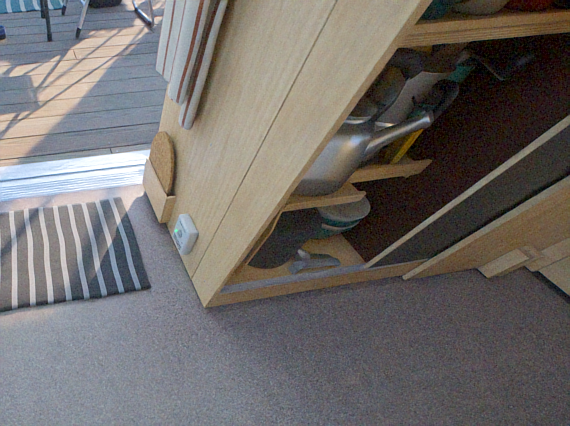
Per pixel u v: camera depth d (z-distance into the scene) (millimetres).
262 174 444
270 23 383
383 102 478
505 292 730
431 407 589
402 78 446
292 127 377
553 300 717
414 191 582
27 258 795
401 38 259
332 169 476
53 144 1086
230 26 458
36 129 1141
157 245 821
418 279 753
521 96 435
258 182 455
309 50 336
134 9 1843
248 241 503
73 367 639
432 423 573
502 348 653
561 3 391
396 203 616
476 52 472
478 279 751
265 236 563
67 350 660
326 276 676
